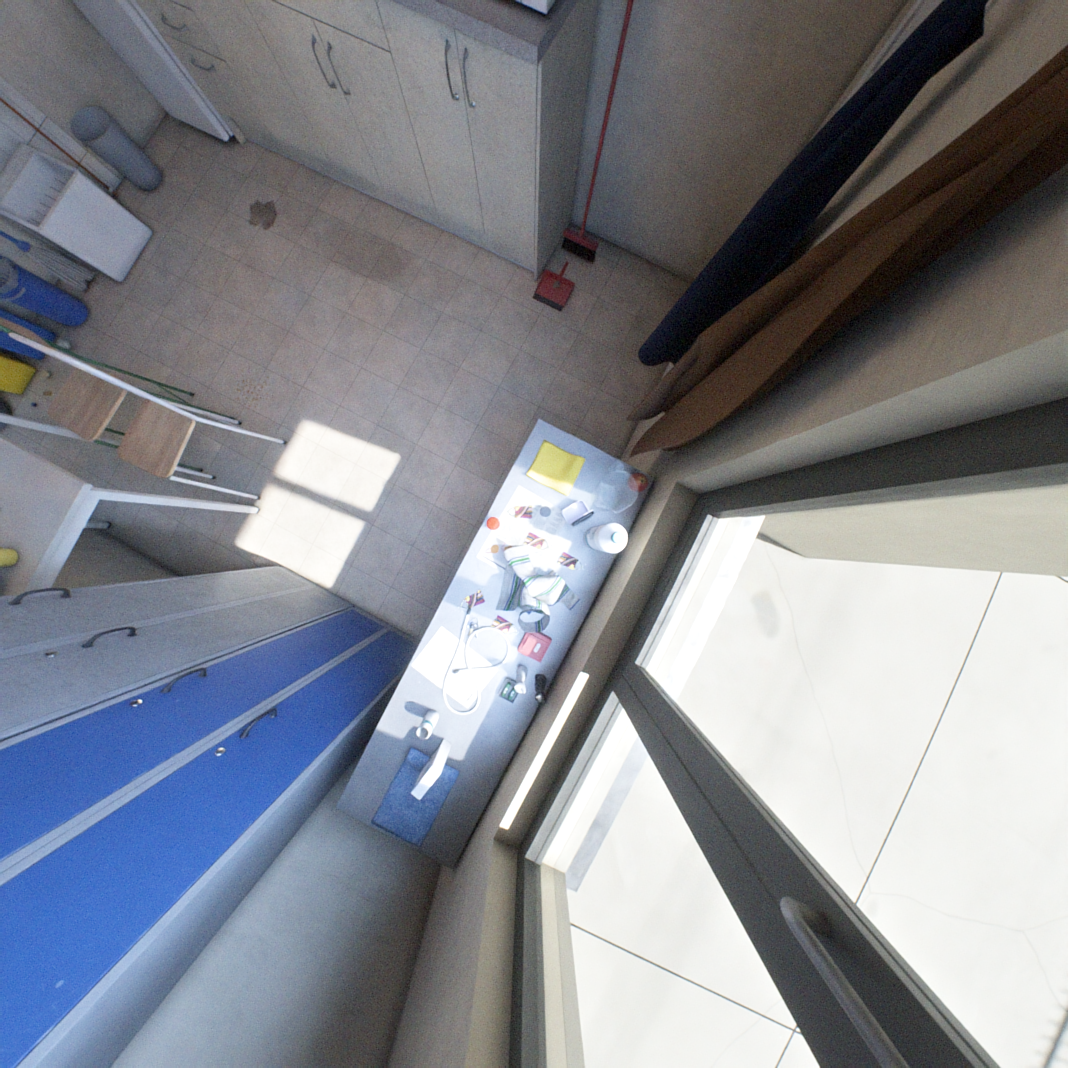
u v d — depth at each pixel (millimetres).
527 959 471
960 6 346
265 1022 570
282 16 1100
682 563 638
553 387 1750
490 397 1744
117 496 1082
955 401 251
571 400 1748
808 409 385
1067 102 178
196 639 925
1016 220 240
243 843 550
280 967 641
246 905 700
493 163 1266
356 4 978
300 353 1744
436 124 1221
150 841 493
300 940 691
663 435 664
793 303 390
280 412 1727
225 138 1743
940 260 294
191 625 965
